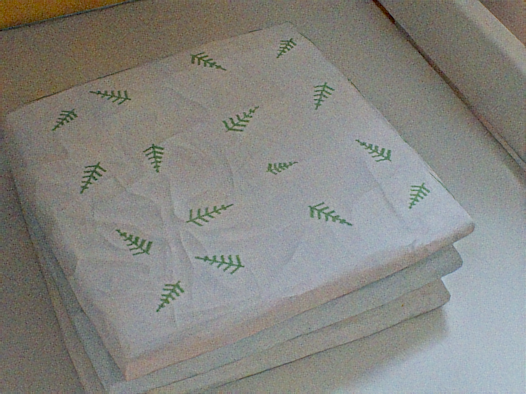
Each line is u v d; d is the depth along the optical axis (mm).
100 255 417
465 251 484
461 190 513
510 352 443
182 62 508
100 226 429
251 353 417
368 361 439
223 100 490
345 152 462
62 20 613
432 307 452
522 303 462
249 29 608
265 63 509
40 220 438
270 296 403
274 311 403
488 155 532
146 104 486
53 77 574
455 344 446
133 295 402
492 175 521
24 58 586
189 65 506
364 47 596
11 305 459
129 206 438
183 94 492
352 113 481
